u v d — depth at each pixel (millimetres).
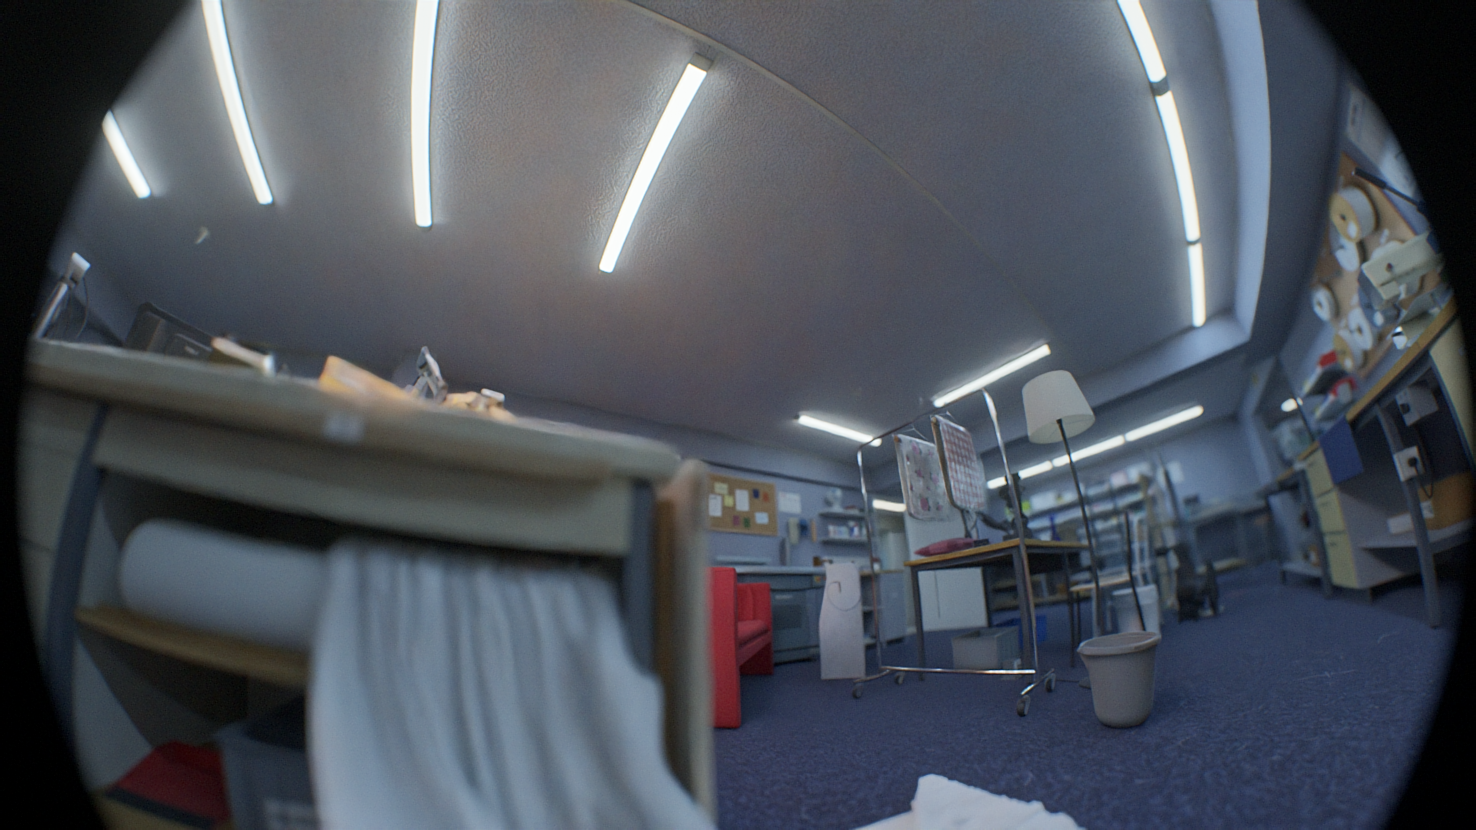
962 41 824
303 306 1628
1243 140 600
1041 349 2598
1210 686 757
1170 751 552
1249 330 1504
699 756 517
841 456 4866
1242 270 1247
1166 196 1143
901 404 3590
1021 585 1731
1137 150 991
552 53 868
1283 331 1355
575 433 570
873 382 3220
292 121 660
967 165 1339
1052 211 1470
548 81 968
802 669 3030
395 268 1630
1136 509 4714
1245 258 1142
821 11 804
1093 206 1367
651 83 1052
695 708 541
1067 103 927
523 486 532
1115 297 1950
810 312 2403
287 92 543
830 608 2717
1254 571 2489
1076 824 471
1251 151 593
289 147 750
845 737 1336
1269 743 337
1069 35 664
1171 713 731
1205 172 911
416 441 416
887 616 4053
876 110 1160
